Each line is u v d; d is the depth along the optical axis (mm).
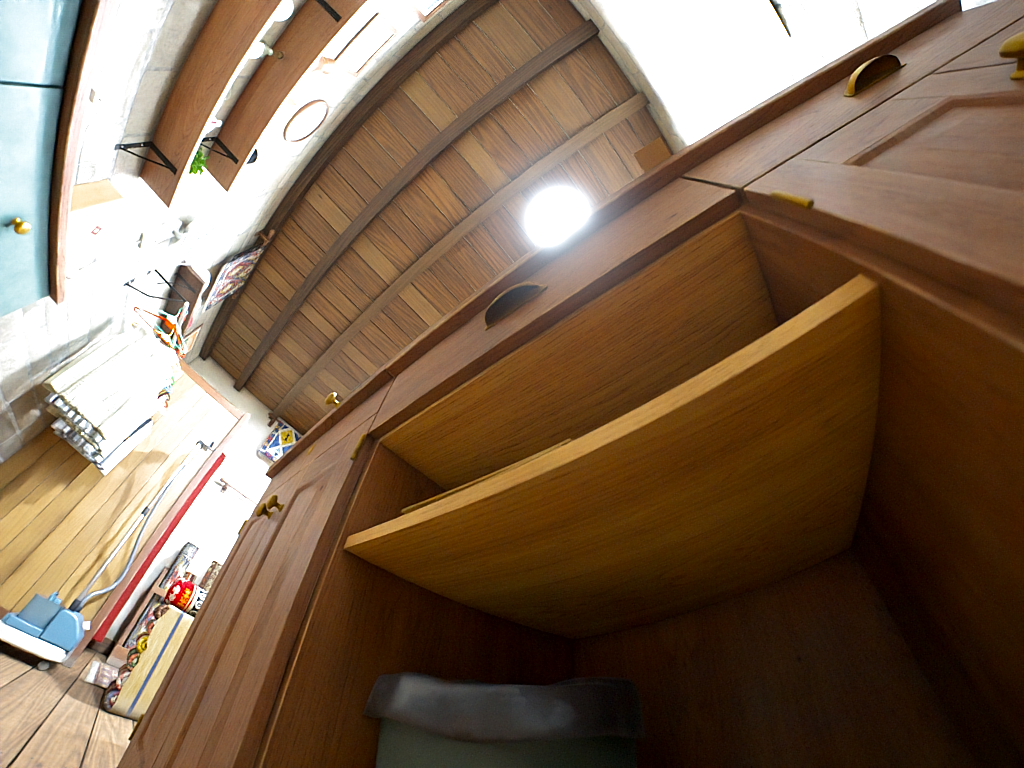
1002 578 95
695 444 227
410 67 1639
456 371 428
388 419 482
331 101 1504
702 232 311
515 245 2426
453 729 165
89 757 308
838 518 313
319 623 281
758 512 288
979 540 112
